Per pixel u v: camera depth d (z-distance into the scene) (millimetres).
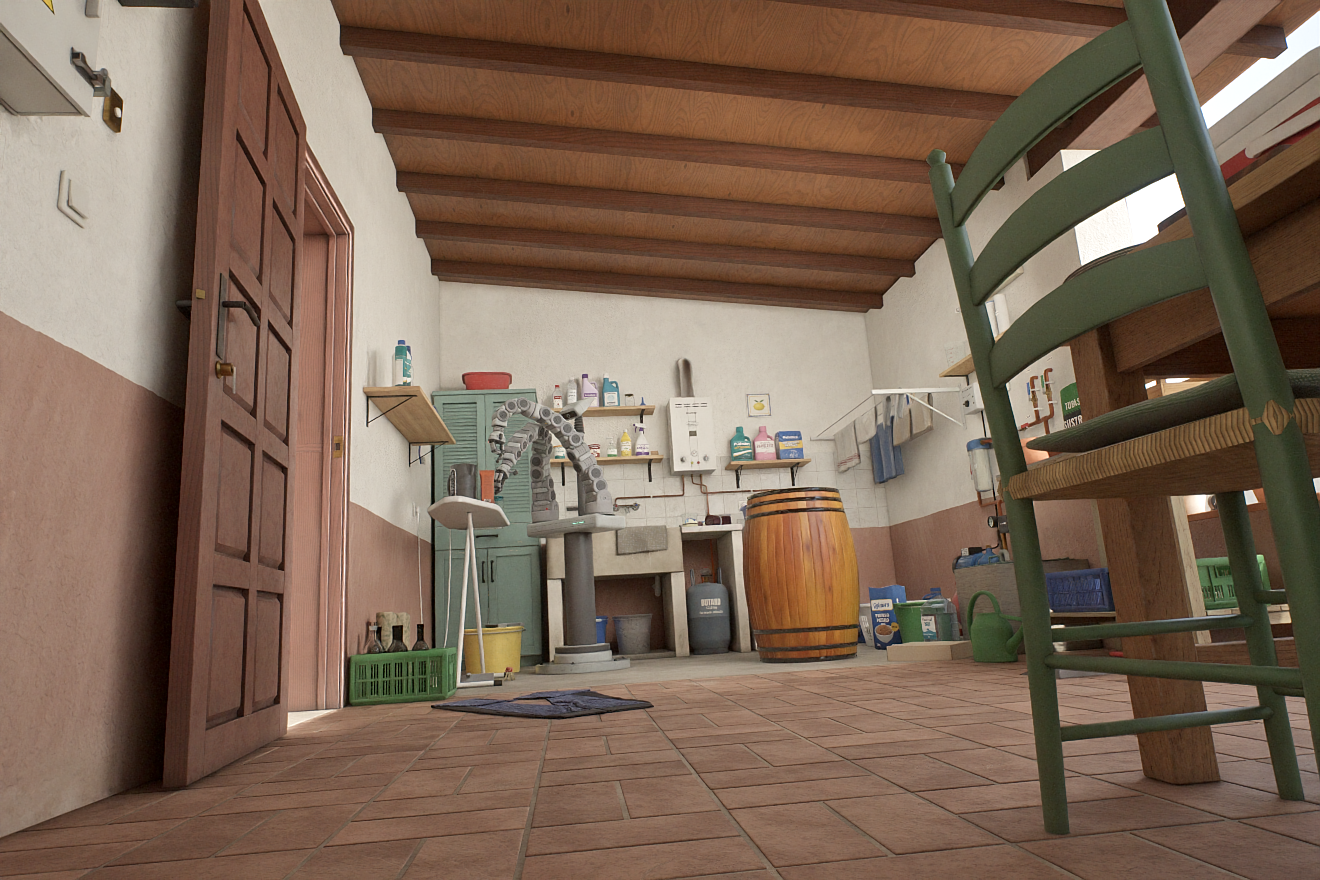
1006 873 842
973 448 4695
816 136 4285
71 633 1497
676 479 6183
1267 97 1340
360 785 1552
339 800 1425
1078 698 2133
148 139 1851
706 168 4622
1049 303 940
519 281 6022
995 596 3829
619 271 6025
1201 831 939
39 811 1388
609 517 4591
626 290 6366
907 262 5672
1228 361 1339
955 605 4561
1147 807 1055
